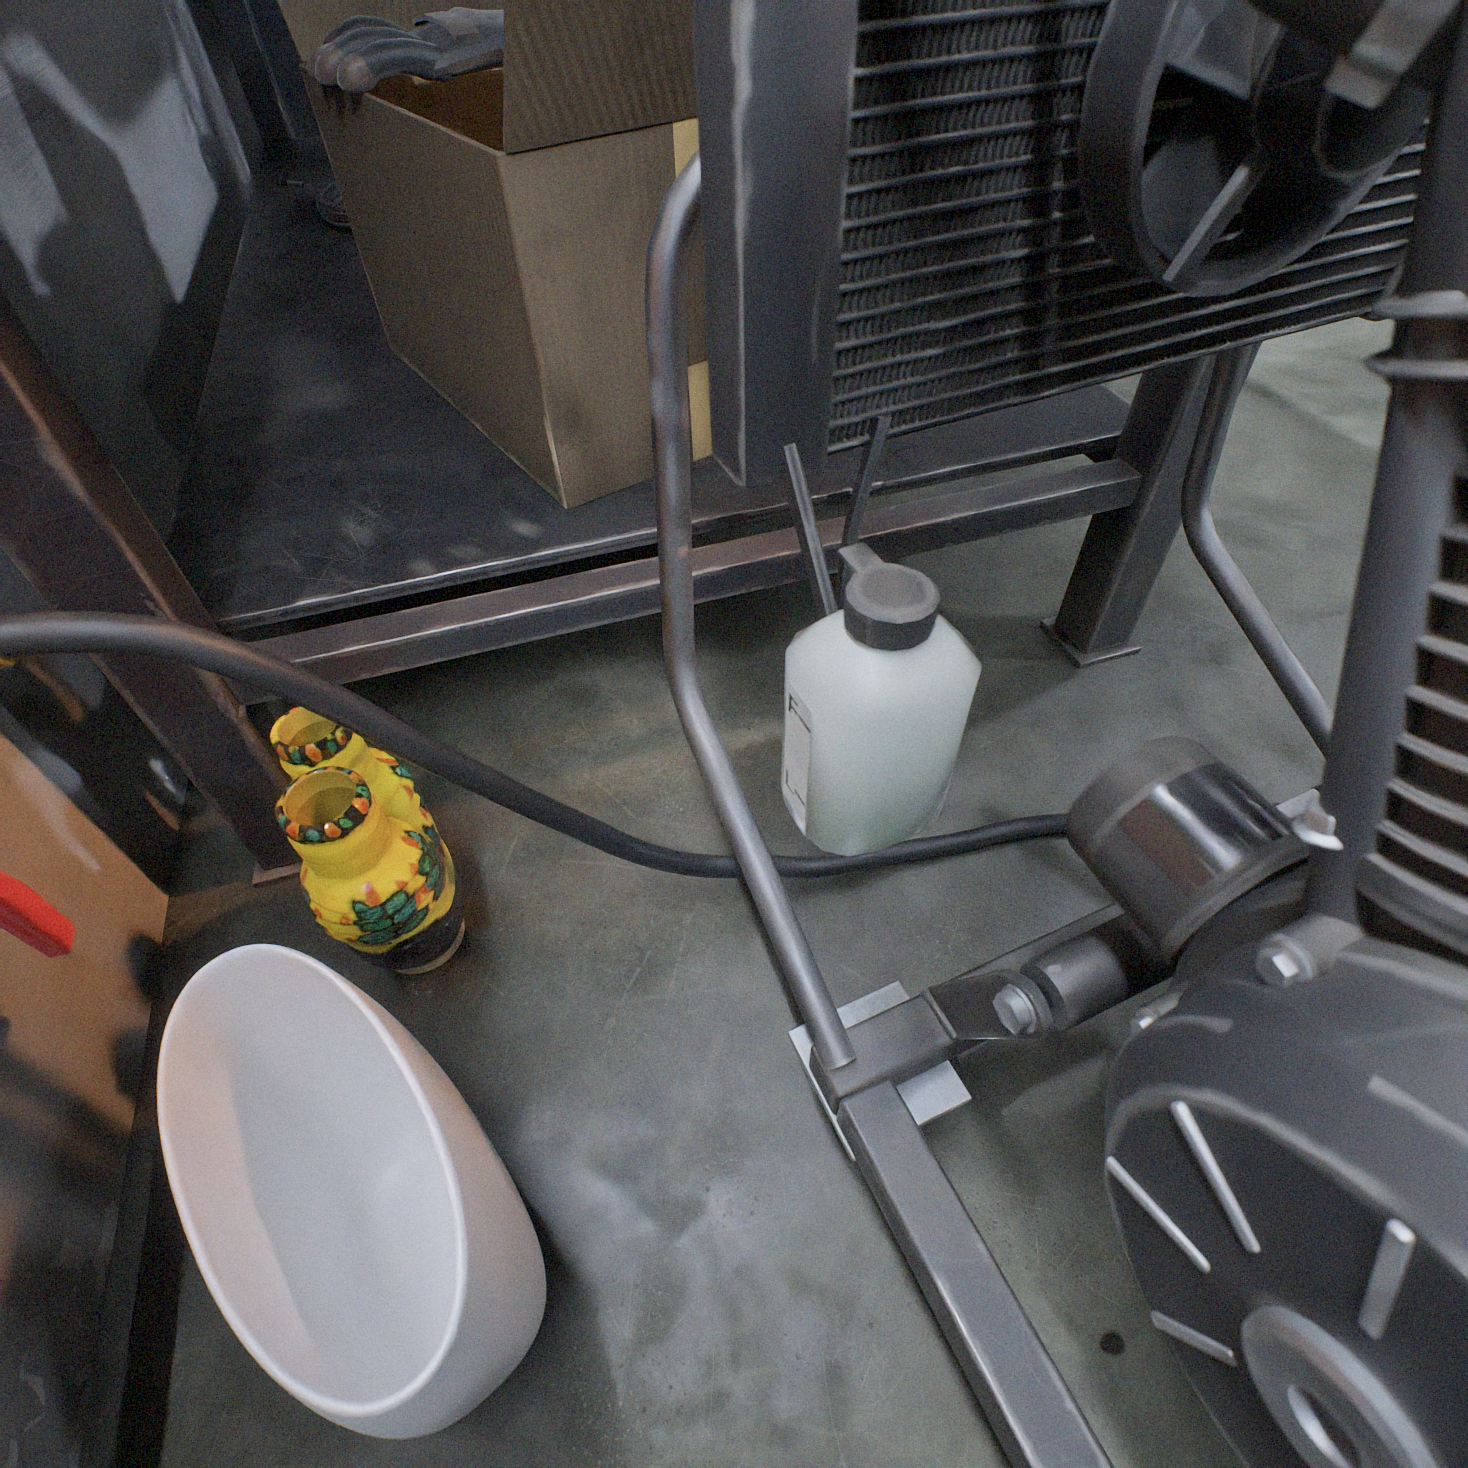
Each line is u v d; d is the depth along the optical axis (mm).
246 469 648
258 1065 403
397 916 459
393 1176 472
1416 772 180
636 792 671
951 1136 489
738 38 210
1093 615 731
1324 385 1120
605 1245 455
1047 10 238
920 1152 385
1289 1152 173
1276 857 273
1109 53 242
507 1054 528
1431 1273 149
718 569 566
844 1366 417
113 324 778
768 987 555
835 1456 394
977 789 665
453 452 658
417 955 515
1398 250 372
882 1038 422
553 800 439
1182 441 606
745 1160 483
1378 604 169
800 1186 473
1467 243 139
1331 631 783
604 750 703
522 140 433
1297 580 836
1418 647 168
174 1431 405
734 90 218
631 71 433
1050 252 297
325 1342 349
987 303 300
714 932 583
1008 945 571
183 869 630
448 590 859
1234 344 366
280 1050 412
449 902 520
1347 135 238
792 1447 396
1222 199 268
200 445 676
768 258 249
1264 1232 187
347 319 850
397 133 534
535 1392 412
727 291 260
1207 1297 216
